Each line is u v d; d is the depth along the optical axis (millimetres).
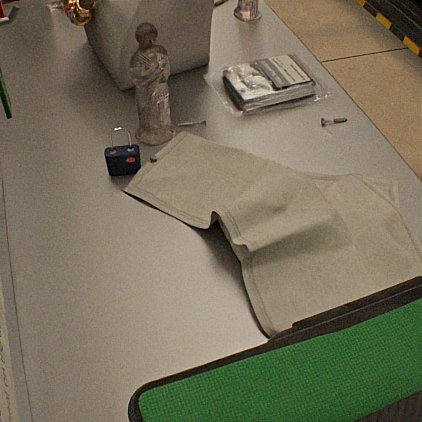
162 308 388
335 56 2183
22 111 548
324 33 2313
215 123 529
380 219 417
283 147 505
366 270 395
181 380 152
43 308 388
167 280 405
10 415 268
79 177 480
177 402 146
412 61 2172
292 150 502
